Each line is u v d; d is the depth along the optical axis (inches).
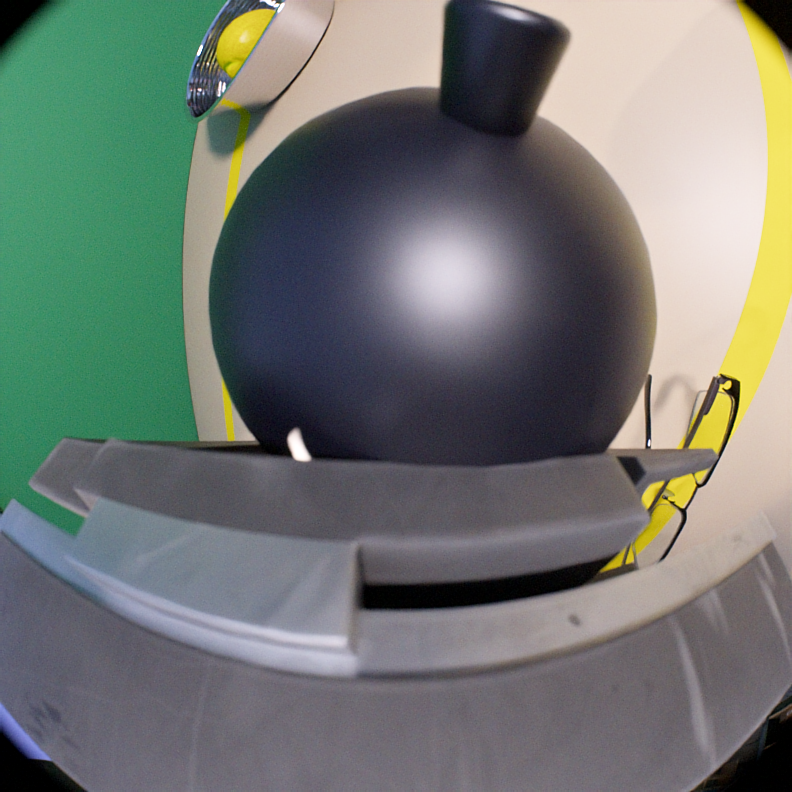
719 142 2.36
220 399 18.17
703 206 3.26
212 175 12.65
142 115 9.50
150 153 11.55
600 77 3.33
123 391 17.18
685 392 4.57
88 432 15.36
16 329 8.71
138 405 18.63
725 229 3.10
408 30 5.00
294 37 5.64
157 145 11.59
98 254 12.12
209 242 14.19
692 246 3.72
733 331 3.58
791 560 2.40
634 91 3.05
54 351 11.64
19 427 10.11
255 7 6.08
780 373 2.90
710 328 3.93
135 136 10.05
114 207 11.58
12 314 8.17
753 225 2.59
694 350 4.27
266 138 9.50
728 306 3.54
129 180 11.47
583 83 3.63
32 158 5.12
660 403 4.98
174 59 8.29
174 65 8.62
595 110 3.81
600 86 3.45
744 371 3.55
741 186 2.45
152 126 10.51
